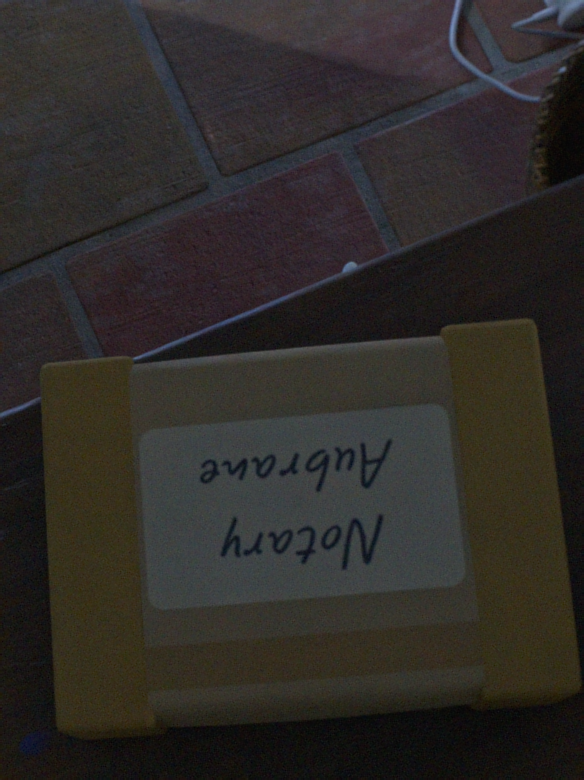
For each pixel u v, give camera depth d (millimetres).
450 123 1170
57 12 1238
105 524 320
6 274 1186
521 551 307
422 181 1161
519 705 321
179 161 1190
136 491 321
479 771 327
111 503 321
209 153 1190
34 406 360
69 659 313
